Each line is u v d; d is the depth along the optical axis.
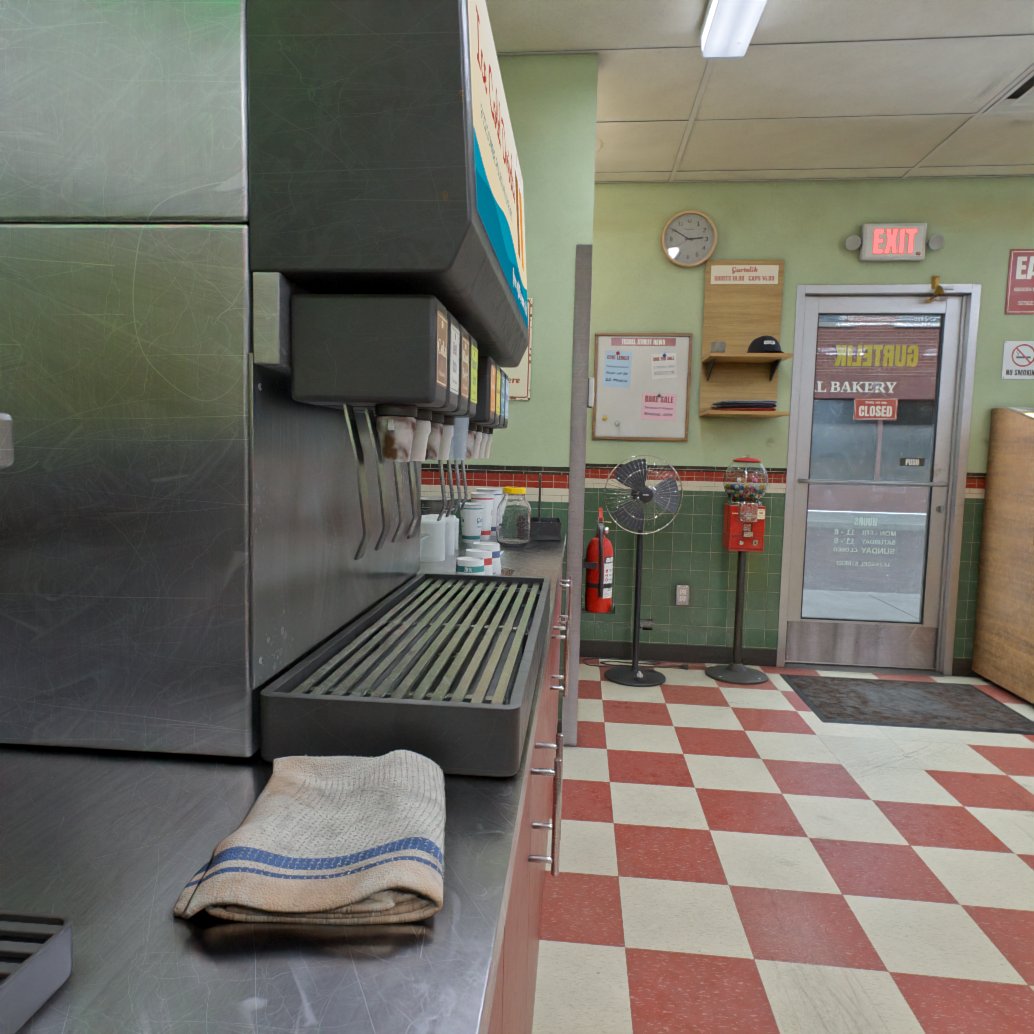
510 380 2.949
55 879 0.537
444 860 0.571
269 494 0.751
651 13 2.572
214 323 0.704
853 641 4.298
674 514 4.274
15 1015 0.393
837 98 3.145
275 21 0.676
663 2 2.509
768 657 4.287
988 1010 1.648
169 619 0.733
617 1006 1.624
